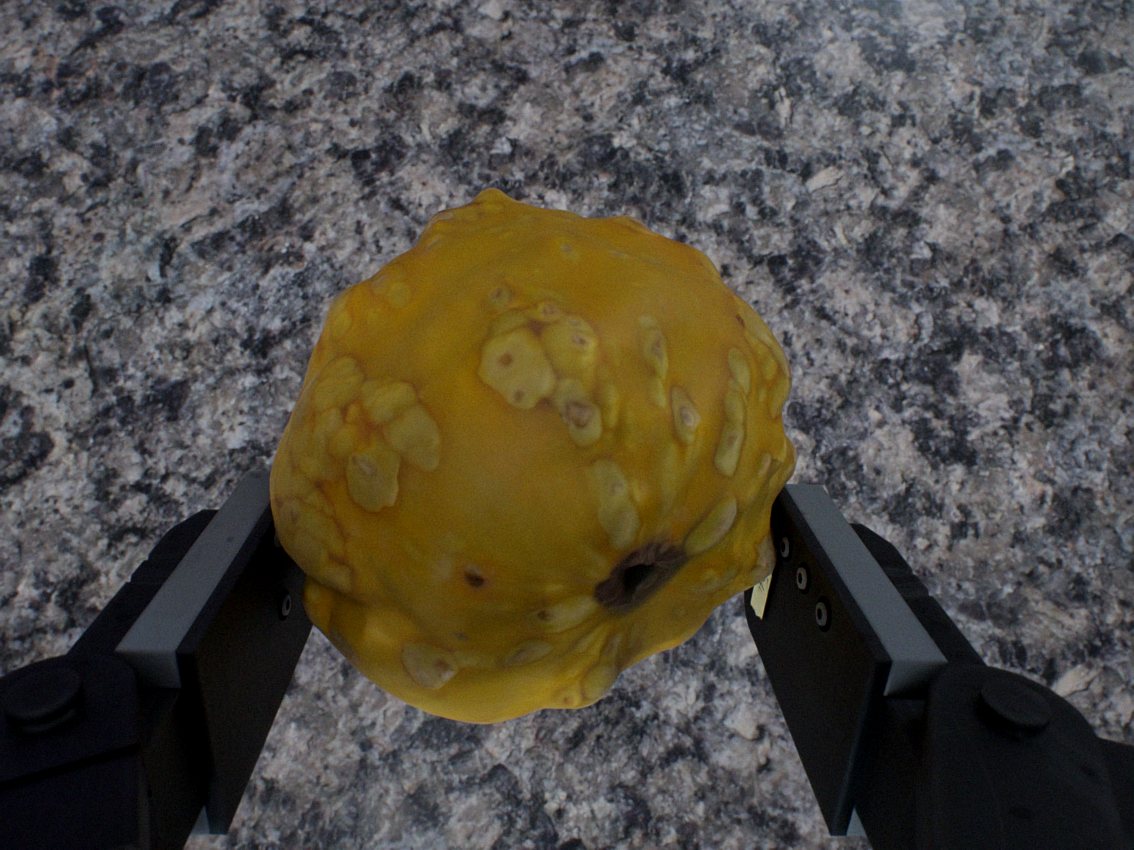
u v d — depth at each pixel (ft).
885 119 0.993
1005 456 0.880
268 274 0.930
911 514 0.862
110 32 1.017
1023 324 0.922
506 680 0.258
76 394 0.890
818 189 0.966
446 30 1.022
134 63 1.005
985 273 0.939
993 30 1.029
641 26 1.027
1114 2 1.042
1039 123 0.993
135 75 1.000
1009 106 0.999
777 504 0.320
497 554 0.224
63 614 0.827
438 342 0.236
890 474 0.874
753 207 0.959
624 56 1.014
